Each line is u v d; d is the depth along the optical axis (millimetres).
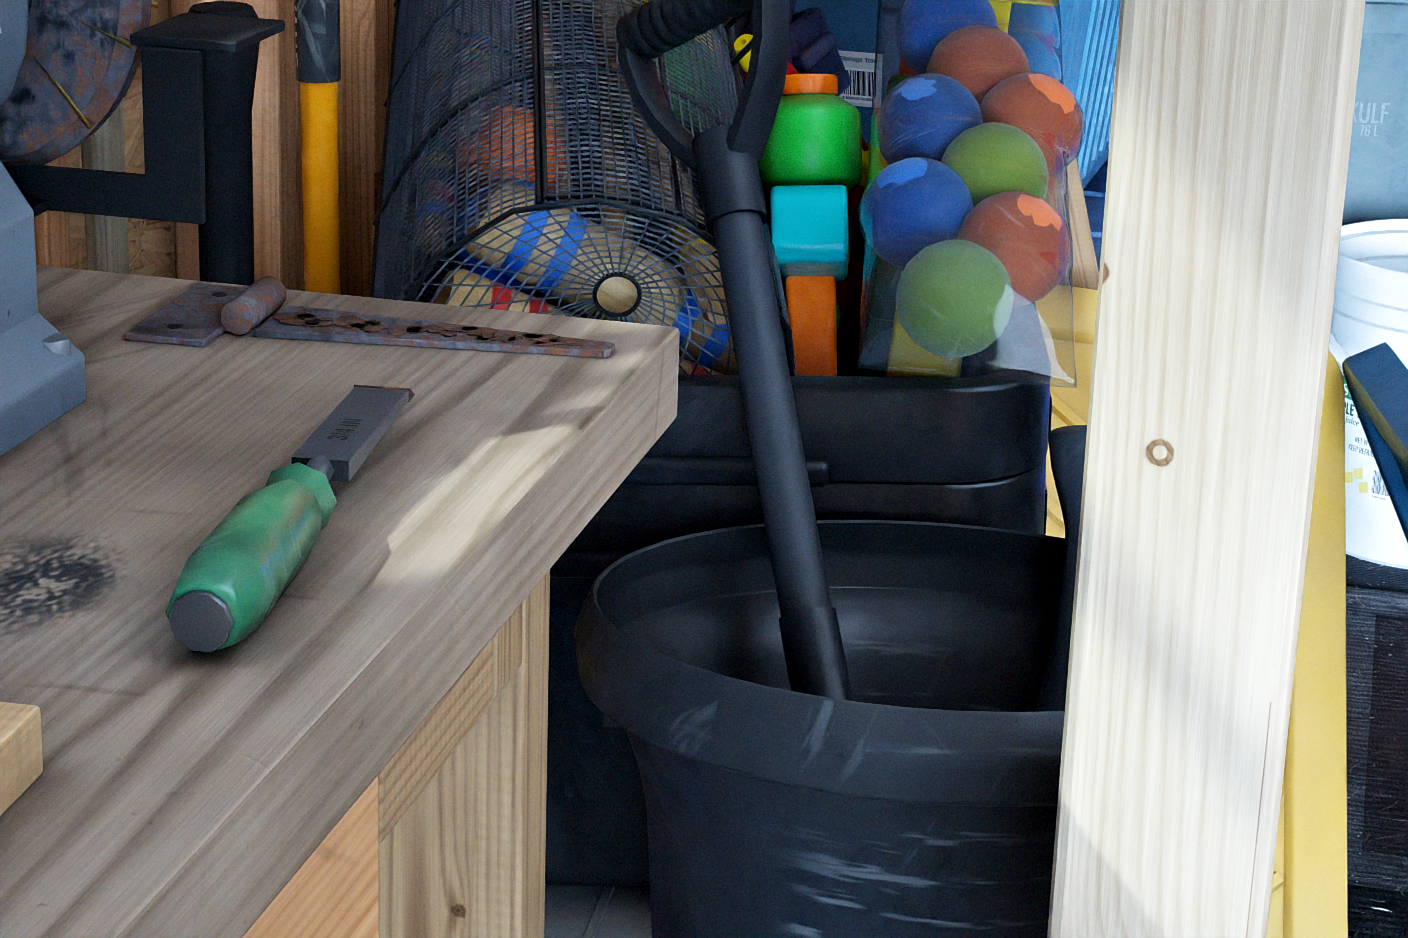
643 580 1650
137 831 703
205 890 702
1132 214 1110
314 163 2091
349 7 2425
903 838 1411
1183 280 1114
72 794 721
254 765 741
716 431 1736
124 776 732
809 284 1937
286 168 2261
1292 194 1094
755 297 1696
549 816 1873
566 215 1838
